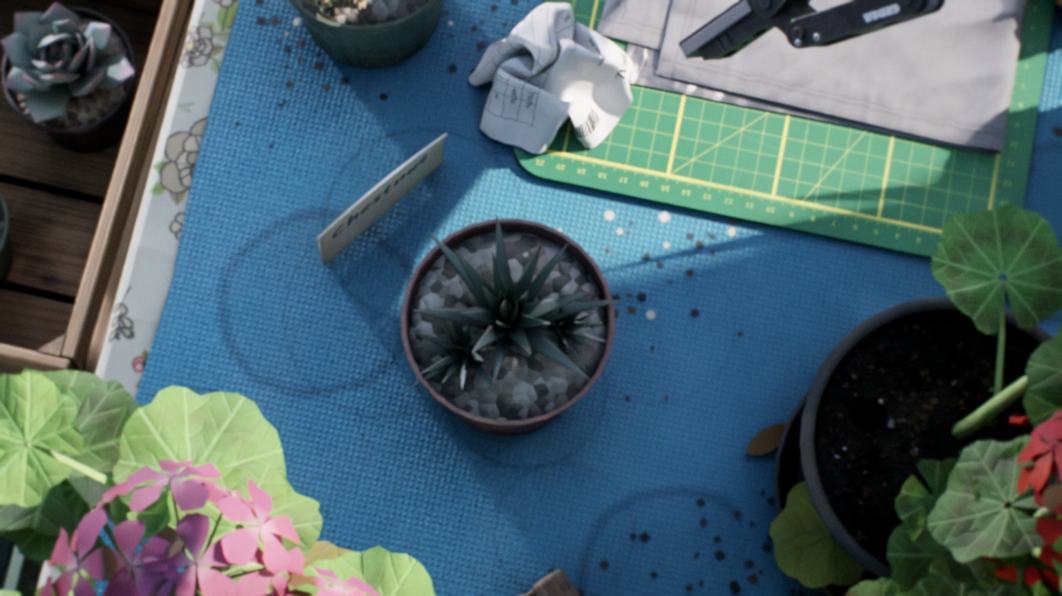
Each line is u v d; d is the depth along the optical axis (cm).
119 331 103.5
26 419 69.9
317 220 104.8
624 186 105.0
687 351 103.3
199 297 103.7
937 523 83.0
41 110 150.3
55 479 69.1
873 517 90.6
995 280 87.9
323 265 104.2
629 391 102.7
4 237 149.7
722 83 106.0
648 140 105.6
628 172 105.1
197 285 103.9
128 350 103.2
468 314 91.9
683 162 105.3
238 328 103.4
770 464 101.8
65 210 158.7
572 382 95.1
